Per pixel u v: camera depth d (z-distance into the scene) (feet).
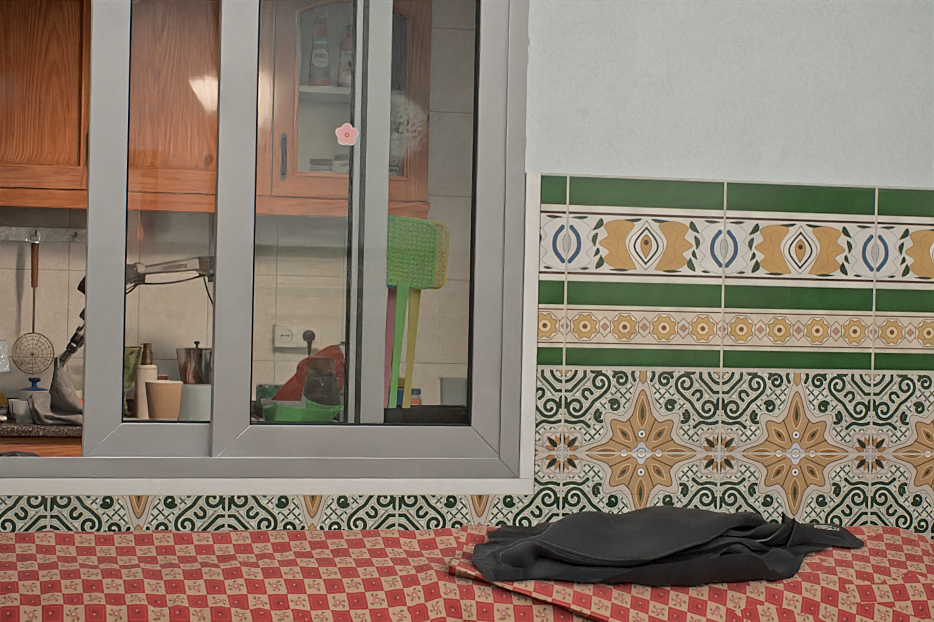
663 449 12.253
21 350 20.410
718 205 12.322
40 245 20.444
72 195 19.435
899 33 12.631
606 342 12.159
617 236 12.168
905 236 12.624
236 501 11.631
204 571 10.941
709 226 12.309
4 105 19.284
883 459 12.604
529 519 12.054
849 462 12.549
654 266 12.227
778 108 12.441
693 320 12.291
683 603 11.357
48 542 11.066
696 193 12.287
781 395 12.435
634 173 12.221
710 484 12.329
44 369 20.197
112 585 10.707
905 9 12.639
